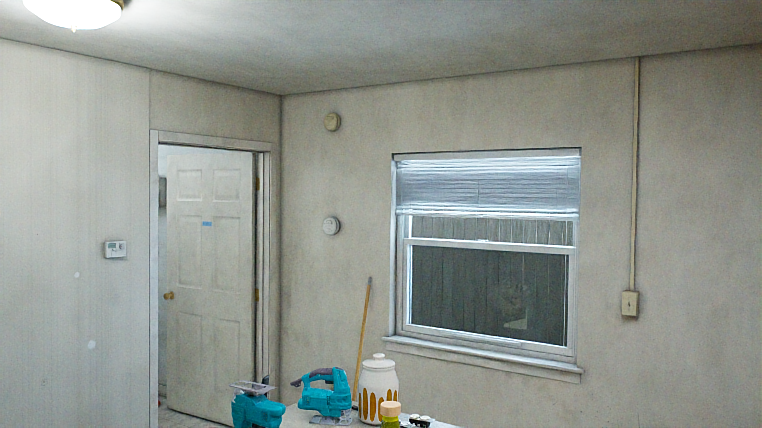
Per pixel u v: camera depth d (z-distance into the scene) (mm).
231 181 4531
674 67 3024
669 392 3064
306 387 2224
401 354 3935
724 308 2923
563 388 3359
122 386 3451
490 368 3596
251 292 4445
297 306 4418
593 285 3260
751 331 2864
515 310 3599
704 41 2797
